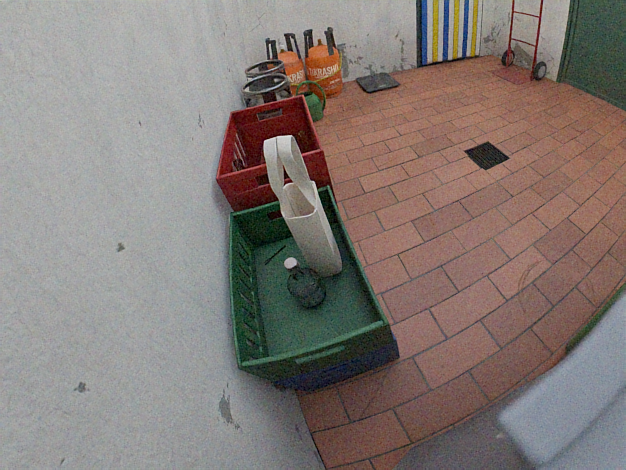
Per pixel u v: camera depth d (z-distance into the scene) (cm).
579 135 155.3
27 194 7.5
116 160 24.3
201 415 13.6
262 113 100.4
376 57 253.8
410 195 121.0
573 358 5.1
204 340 26.8
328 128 176.7
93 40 21.5
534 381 31.7
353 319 48.8
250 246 62.3
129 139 28.7
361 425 38.3
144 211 27.7
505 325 63.9
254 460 13.1
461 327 65.5
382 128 174.9
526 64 269.5
